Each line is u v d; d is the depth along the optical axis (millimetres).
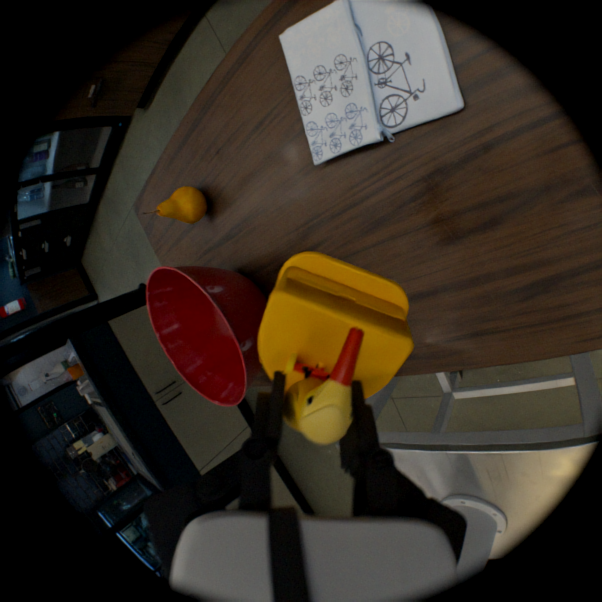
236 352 630
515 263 298
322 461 2079
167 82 1483
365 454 128
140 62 1244
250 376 454
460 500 423
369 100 302
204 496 100
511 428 1127
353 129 325
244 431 2209
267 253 512
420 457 450
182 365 595
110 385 1629
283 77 363
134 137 1872
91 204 2505
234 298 441
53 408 3105
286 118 386
